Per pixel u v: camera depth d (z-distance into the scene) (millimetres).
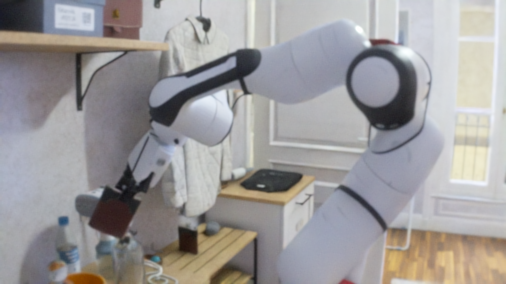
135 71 1571
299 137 2502
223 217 2064
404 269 3063
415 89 576
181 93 762
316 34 677
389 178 635
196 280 1291
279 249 1973
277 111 2542
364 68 577
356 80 587
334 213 688
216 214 2077
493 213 3605
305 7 2380
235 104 2392
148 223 1709
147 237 1706
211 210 2085
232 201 2032
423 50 3672
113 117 1477
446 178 3770
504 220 3569
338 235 673
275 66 705
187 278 1301
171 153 950
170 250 1745
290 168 2559
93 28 968
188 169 1538
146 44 1157
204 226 2036
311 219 722
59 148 1252
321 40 667
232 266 2084
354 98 598
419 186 649
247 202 2001
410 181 631
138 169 941
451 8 3548
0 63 1029
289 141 2538
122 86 1510
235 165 2446
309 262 657
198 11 1952
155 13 1652
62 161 1266
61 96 1245
